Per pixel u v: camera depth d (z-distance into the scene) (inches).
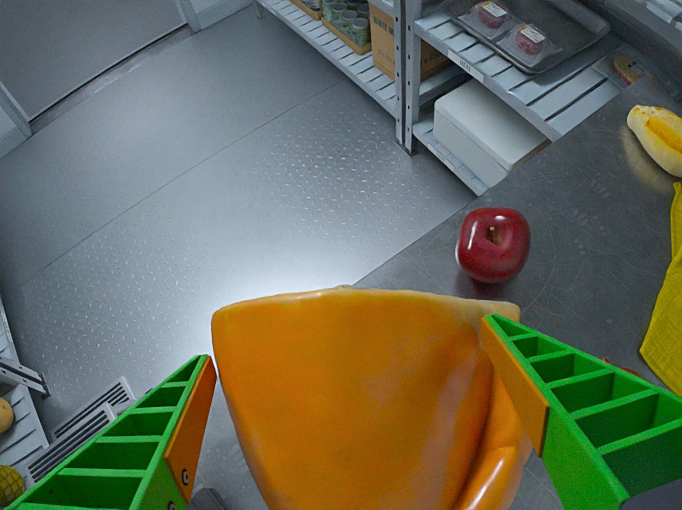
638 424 3.64
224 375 5.60
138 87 77.53
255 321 5.32
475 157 51.82
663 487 2.51
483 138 48.99
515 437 5.32
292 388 5.00
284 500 5.01
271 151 67.07
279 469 5.02
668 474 3.23
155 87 76.85
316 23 70.30
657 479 3.24
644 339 17.17
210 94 74.14
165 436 4.14
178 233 62.40
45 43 69.06
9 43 64.62
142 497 3.31
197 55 79.41
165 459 3.89
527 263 19.62
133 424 4.63
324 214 61.30
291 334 5.11
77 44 73.23
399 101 57.65
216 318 5.76
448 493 5.03
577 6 42.56
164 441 4.06
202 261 60.05
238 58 77.61
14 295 60.82
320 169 64.69
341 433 4.77
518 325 5.35
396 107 59.27
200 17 80.72
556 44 41.72
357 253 58.31
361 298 5.15
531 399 4.20
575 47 39.24
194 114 72.42
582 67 40.08
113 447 4.11
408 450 4.84
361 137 66.55
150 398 4.91
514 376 4.67
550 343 4.86
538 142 48.13
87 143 72.77
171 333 55.91
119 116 74.67
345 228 60.07
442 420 5.12
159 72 78.66
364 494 4.69
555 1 44.40
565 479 3.49
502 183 21.57
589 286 18.79
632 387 3.83
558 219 20.41
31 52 68.46
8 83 69.42
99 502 3.71
